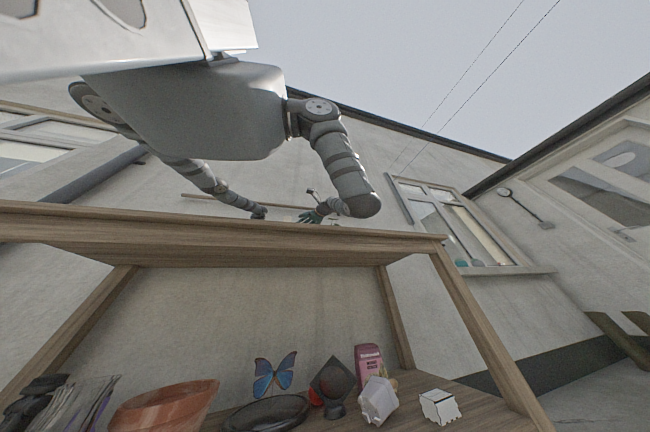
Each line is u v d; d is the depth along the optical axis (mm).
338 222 1283
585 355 1097
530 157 1810
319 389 475
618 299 1275
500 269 1283
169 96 216
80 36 84
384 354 771
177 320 646
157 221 413
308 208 1228
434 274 1204
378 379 454
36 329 536
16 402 366
